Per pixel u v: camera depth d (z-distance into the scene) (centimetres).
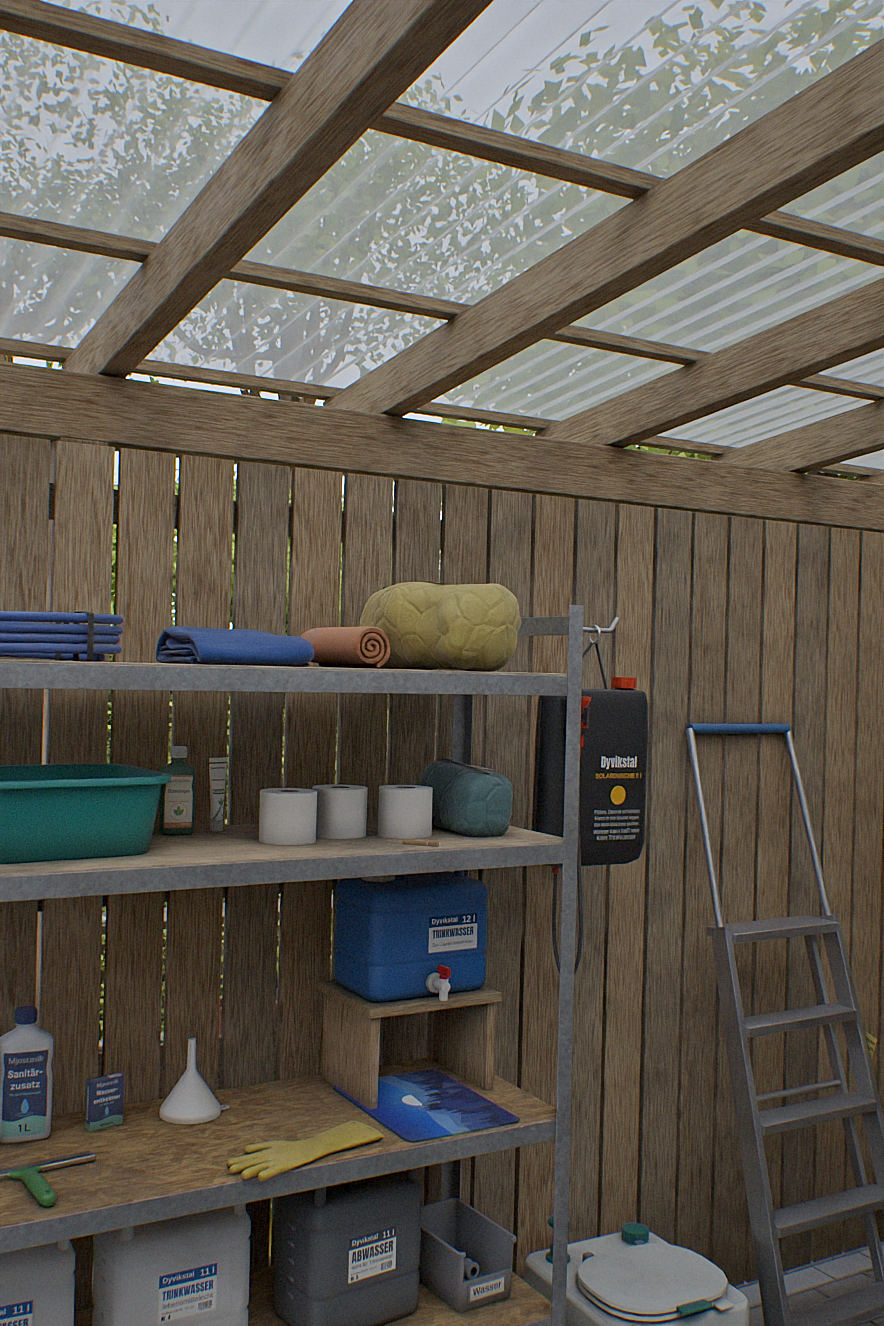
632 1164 324.4
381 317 277.1
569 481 314.6
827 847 359.5
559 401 332.5
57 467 249.0
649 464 327.5
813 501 358.0
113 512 257.1
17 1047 229.6
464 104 187.5
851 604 363.6
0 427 245.2
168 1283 223.5
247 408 271.1
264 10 166.0
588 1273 283.1
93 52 164.6
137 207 221.0
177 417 263.2
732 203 189.3
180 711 262.2
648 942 326.2
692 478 335.0
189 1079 245.4
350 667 248.9
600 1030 318.7
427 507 291.8
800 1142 354.9
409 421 291.3
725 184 190.8
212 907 266.1
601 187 206.0
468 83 184.3
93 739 253.1
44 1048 231.6
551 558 309.7
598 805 278.5
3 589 244.0
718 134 197.5
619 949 321.6
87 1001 252.9
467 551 297.3
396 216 223.6
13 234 217.7
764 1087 347.6
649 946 326.4
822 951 358.9
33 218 217.0
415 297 255.3
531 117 188.8
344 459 282.9
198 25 168.5
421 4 138.7
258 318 276.1
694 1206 335.3
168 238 217.3
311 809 238.3
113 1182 214.0
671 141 197.1
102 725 254.0
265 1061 272.6
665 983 329.3
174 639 240.5
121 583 255.6
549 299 231.1
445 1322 246.6
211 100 187.2
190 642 231.5
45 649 205.9
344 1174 227.0
